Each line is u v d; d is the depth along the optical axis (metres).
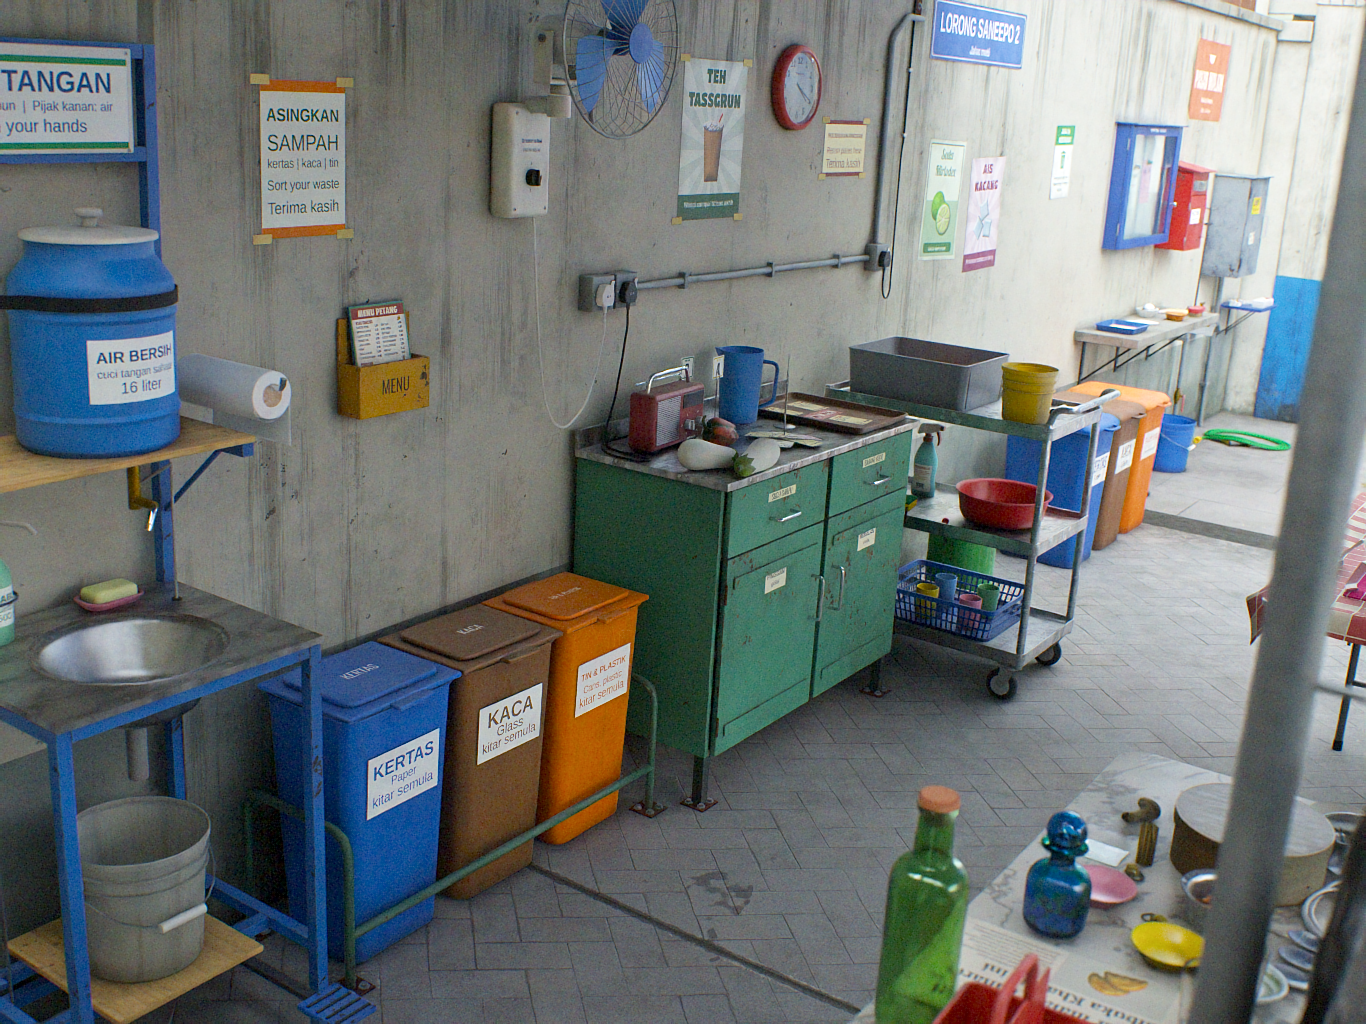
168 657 2.508
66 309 2.189
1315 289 8.625
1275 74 8.523
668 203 3.823
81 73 2.327
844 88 4.451
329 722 2.780
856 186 4.637
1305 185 8.543
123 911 2.400
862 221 4.717
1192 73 7.262
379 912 2.959
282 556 2.973
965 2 5.006
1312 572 0.913
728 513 3.478
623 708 3.545
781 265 4.329
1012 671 4.409
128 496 2.382
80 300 2.189
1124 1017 1.640
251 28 2.647
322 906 2.621
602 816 3.584
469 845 3.165
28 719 2.121
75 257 2.203
